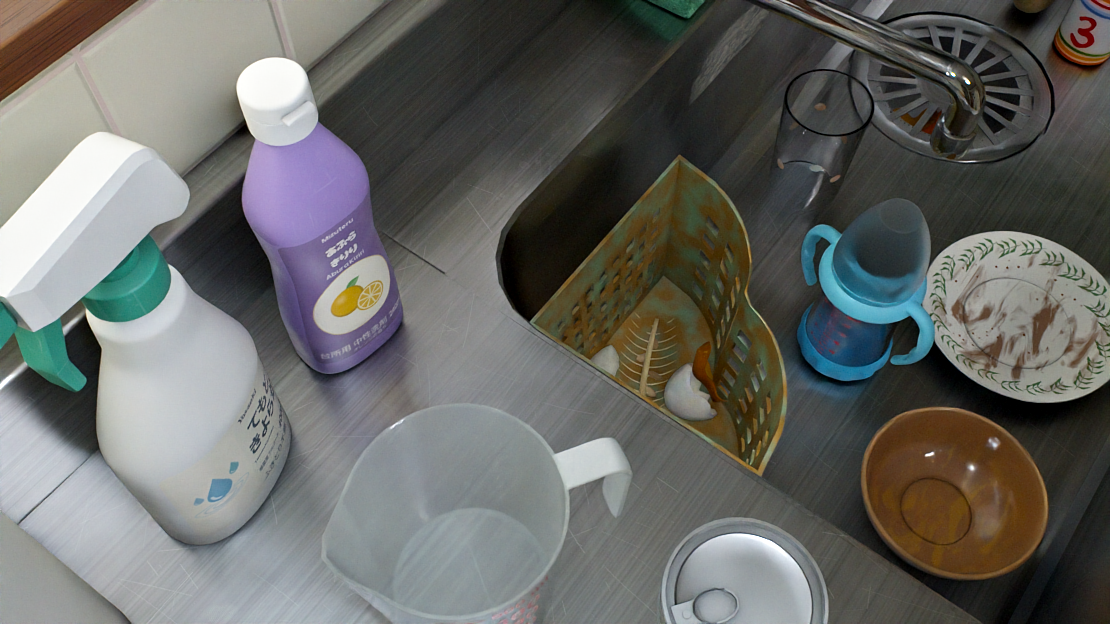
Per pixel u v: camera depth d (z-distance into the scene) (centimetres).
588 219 73.9
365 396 58.1
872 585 53.1
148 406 44.5
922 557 71.6
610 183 73.9
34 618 38.9
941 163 91.0
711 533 51.7
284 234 47.8
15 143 44.6
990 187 89.6
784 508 55.1
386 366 59.1
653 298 83.4
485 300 61.3
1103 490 73.9
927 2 100.6
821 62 95.9
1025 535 70.5
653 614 52.2
